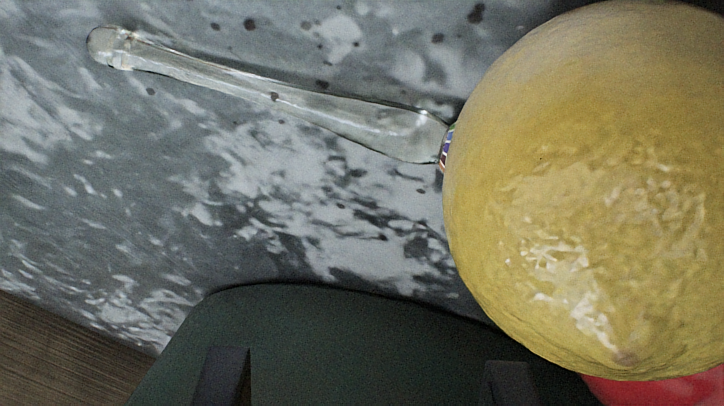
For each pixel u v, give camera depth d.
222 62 0.182
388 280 0.267
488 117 0.108
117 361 0.489
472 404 0.246
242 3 0.161
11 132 0.256
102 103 0.219
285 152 0.210
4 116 0.247
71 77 0.211
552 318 0.101
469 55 0.153
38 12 0.188
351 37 0.160
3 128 0.255
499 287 0.106
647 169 0.089
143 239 0.308
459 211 0.111
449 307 0.271
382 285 0.272
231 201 0.250
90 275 0.378
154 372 0.307
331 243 0.254
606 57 0.098
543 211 0.096
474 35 0.148
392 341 0.259
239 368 0.066
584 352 0.100
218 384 0.063
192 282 0.337
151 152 0.236
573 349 0.102
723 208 0.087
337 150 0.201
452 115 0.172
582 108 0.095
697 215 0.088
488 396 0.067
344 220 0.236
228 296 0.309
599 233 0.092
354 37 0.159
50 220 0.323
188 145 0.225
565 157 0.094
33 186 0.294
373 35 0.157
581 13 0.112
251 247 0.279
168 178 0.249
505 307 0.108
